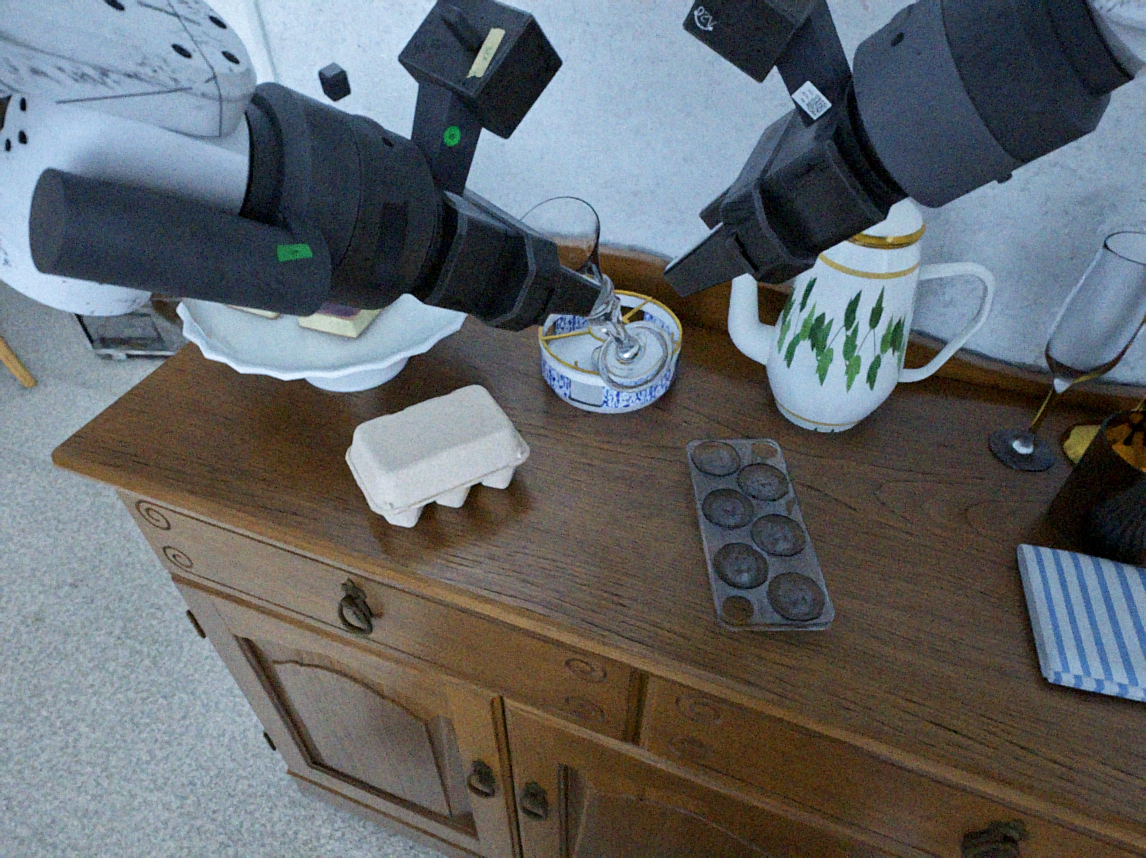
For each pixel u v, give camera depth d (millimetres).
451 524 669
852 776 613
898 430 753
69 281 296
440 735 924
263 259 287
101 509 1821
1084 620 581
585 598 613
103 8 239
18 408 2081
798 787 659
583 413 773
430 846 1268
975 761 519
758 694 555
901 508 681
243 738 1419
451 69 353
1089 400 768
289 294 301
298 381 810
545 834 999
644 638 587
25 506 1829
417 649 767
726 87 728
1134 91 617
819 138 367
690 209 823
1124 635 572
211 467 719
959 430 753
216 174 284
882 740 532
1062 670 553
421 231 353
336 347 696
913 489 697
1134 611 588
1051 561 619
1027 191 692
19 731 1432
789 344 701
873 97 339
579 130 811
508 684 741
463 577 628
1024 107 308
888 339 664
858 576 628
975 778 517
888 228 610
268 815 1321
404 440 644
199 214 273
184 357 840
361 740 1032
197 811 1327
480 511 679
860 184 363
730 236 393
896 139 338
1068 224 697
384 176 335
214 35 273
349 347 696
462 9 362
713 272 435
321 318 698
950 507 681
